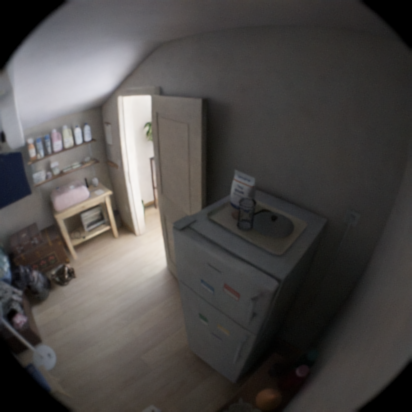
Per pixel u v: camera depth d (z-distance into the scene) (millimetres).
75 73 1357
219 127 1439
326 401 290
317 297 1368
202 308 1162
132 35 1086
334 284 1239
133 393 1301
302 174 1165
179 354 1725
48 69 1055
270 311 877
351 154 928
